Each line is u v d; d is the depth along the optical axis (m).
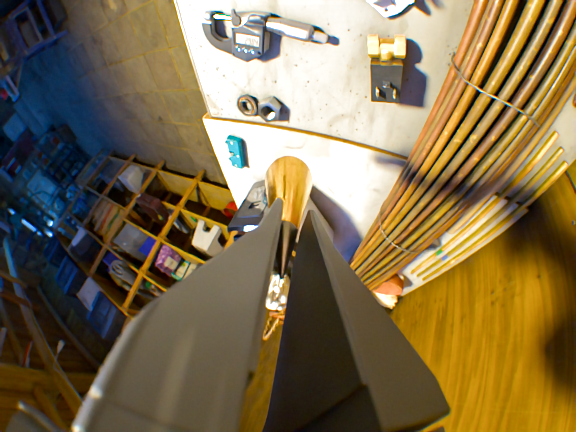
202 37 0.208
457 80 0.113
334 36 0.173
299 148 0.312
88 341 1.701
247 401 1.547
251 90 0.260
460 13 0.105
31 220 3.479
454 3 0.101
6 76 0.547
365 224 0.407
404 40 0.135
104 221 2.007
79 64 1.368
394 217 0.249
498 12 0.059
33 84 1.899
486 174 0.132
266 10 0.168
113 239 1.993
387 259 0.298
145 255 1.972
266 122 0.299
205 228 2.082
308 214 0.089
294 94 0.246
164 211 2.126
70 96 1.918
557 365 0.088
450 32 0.123
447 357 0.314
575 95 0.075
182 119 1.717
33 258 2.504
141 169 2.528
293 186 0.115
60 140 2.984
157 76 1.359
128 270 1.609
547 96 0.064
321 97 0.237
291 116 0.276
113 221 2.008
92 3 0.790
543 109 0.070
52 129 3.176
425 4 0.115
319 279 0.058
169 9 0.877
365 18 0.148
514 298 0.200
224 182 2.376
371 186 0.319
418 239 0.237
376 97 0.174
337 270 0.056
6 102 1.975
